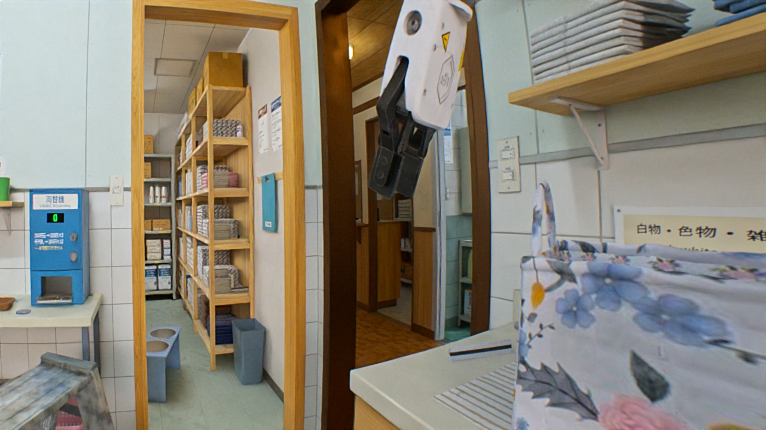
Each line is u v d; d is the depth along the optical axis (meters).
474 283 0.886
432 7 0.279
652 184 0.478
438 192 3.097
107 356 1.636
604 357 0.264
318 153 1.861
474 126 0.888
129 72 1.701
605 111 0.536
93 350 1.625
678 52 0.340
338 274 1.745
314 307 1.855
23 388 0.805
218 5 1.796
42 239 1.388
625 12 0.394
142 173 1.693
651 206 0.477
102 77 1.674
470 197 3.253
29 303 1.405
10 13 1.592
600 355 0.267
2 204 1.408
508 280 0.775
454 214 3.344
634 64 0.370
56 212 1.403
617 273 0.258
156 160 5.618
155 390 2.369
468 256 3.376
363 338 3.345
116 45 1.692
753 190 0.412
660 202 0.470
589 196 0.568
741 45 0.331
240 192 2.943
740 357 0.214
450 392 0.498
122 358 1.650
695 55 0.344
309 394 1.836
